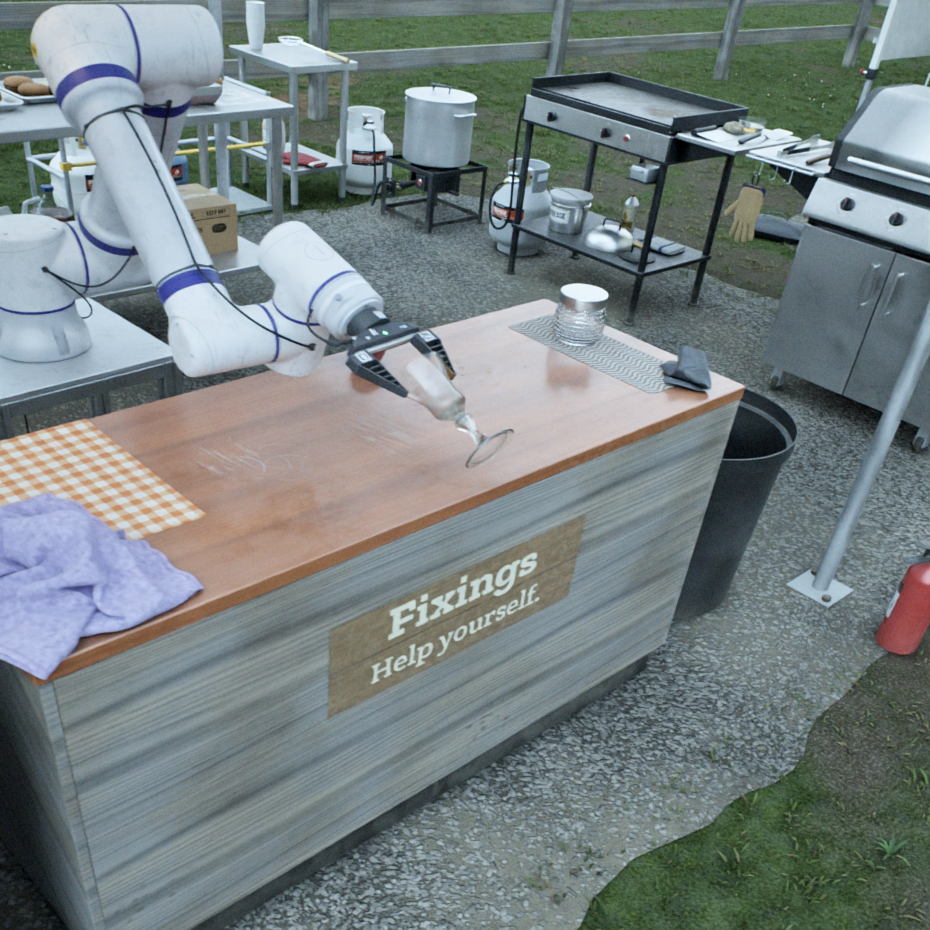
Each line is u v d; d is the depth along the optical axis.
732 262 5.440
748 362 4.361
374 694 1.820
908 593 2.705
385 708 1.871
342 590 1.598
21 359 2.189
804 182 3.740
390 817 2.153
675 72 10.005
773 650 2.775
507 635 2.033
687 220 5.995
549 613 2.102
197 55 1.708
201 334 1.542
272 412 1.865
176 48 1.684
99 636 1.329
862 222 3.523
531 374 2.096
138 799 1.538
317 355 1.690
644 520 2.165
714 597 2.852
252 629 1.504
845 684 2.685
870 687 2.689
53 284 2.133
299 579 1.514
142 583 1.364
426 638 1.836
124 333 2.355
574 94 4.435
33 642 1.275
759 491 2.611
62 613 1.331
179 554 1.489
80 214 2.096
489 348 2.184
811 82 10.271
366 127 5.576
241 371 3.866
